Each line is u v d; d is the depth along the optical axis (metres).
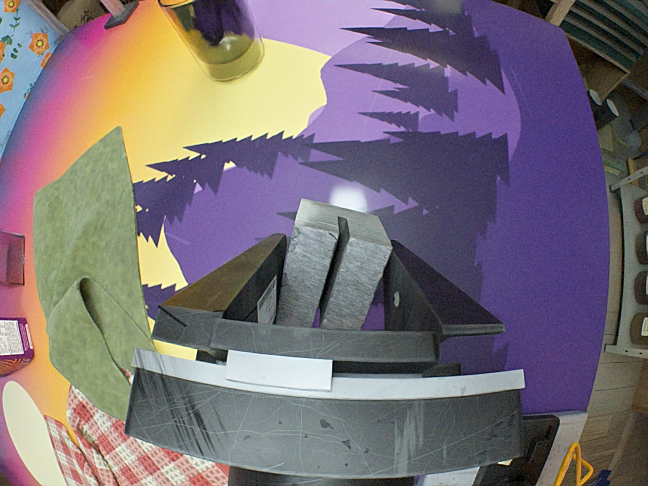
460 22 0.291
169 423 0.053
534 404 0.211
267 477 0.053
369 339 0.061
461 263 0.243
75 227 0.281
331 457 0.051
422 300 0.085
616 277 1.001
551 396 0.210
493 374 0.060
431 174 0.258
